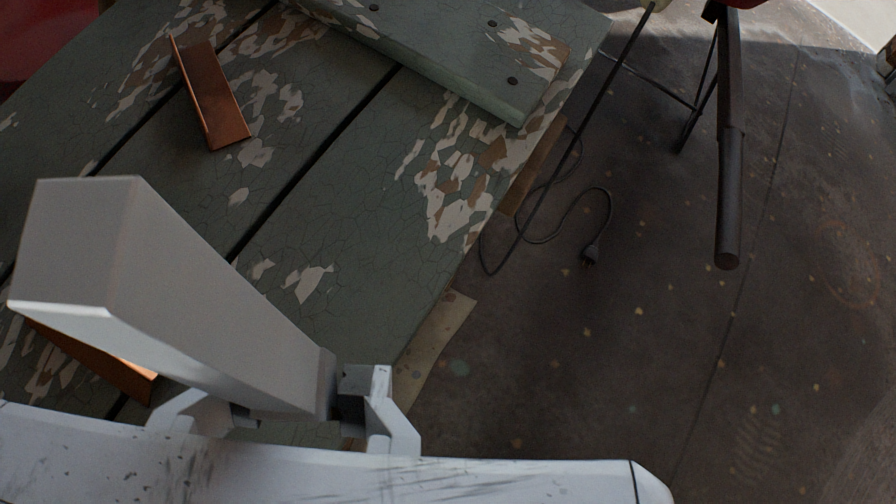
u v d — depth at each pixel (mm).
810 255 1358
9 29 735
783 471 1096
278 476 136
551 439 1045
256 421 184
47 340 312
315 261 371
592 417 1077
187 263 95
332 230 382
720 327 1214
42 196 78
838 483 1106
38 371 303
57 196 78
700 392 1140
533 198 1257
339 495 133
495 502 134
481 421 1037
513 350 1105
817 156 1525
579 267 1208
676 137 1423
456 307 1119
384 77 448
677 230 1299
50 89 385
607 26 521
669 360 1158
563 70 483
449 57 439
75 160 366
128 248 76
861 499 1098
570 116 1378
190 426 157
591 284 1197
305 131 410
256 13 452
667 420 1101
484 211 410
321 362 180
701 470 1068
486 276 1160
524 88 440
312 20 457
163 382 320
